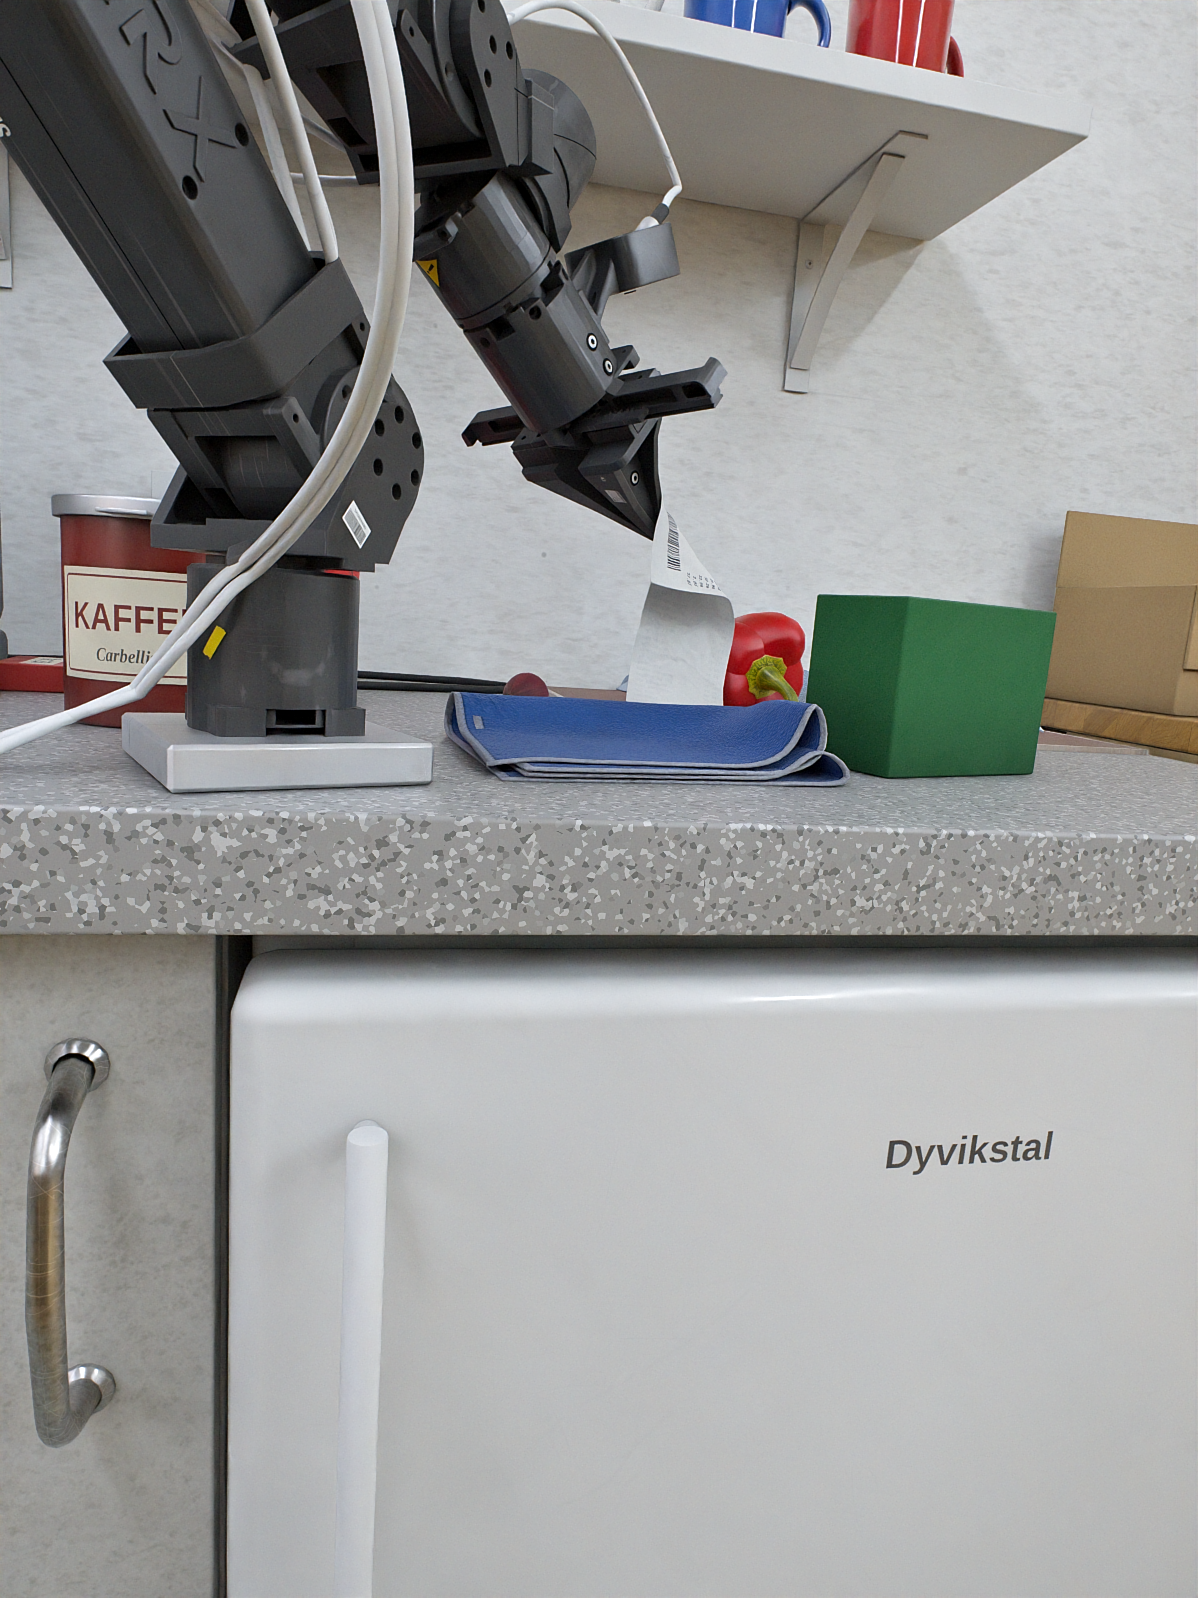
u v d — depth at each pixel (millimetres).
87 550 446
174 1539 388
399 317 225
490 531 906
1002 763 518
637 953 380
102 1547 382
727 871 341
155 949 344
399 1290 347
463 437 571
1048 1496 432
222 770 326
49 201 289
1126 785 518
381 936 387
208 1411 381
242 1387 343
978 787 471
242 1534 353
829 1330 390
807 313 895
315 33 352
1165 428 1031
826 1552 411
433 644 914
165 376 325
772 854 344
